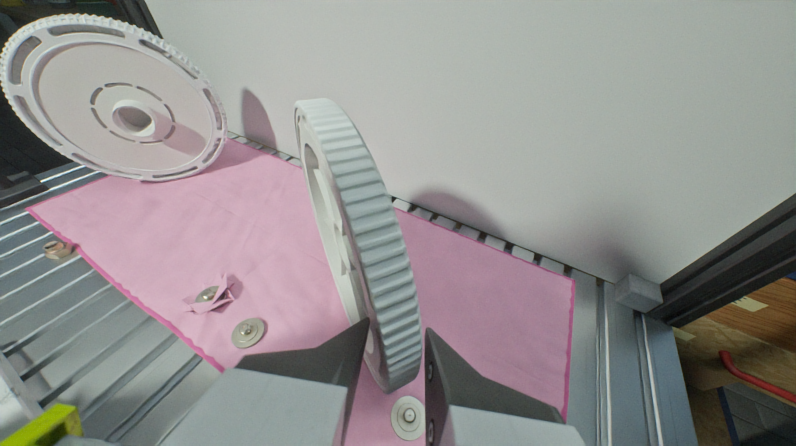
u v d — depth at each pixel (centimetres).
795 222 18.2
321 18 29.0
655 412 22.0
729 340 48.8
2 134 205.5
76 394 20.9
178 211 36.1
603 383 23.8
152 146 36.6
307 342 24.5
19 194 35.9
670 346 26.0
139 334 24.4
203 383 21.9
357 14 26.8
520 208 31.1
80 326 24.7
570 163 25.4
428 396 10.6
